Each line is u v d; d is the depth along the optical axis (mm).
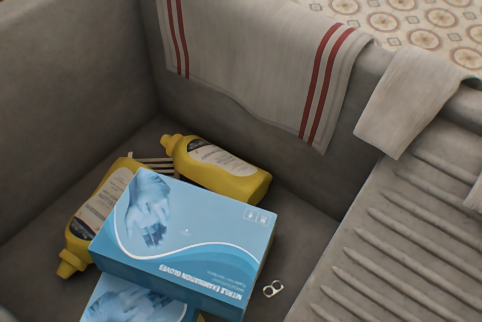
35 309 583
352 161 558
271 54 505
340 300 456
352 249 453
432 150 418
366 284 448
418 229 426
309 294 473
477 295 408
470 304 408
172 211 486
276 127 597
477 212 402
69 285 603
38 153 600
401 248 433
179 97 722
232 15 505
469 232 408
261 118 595
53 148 619
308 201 690
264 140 651
